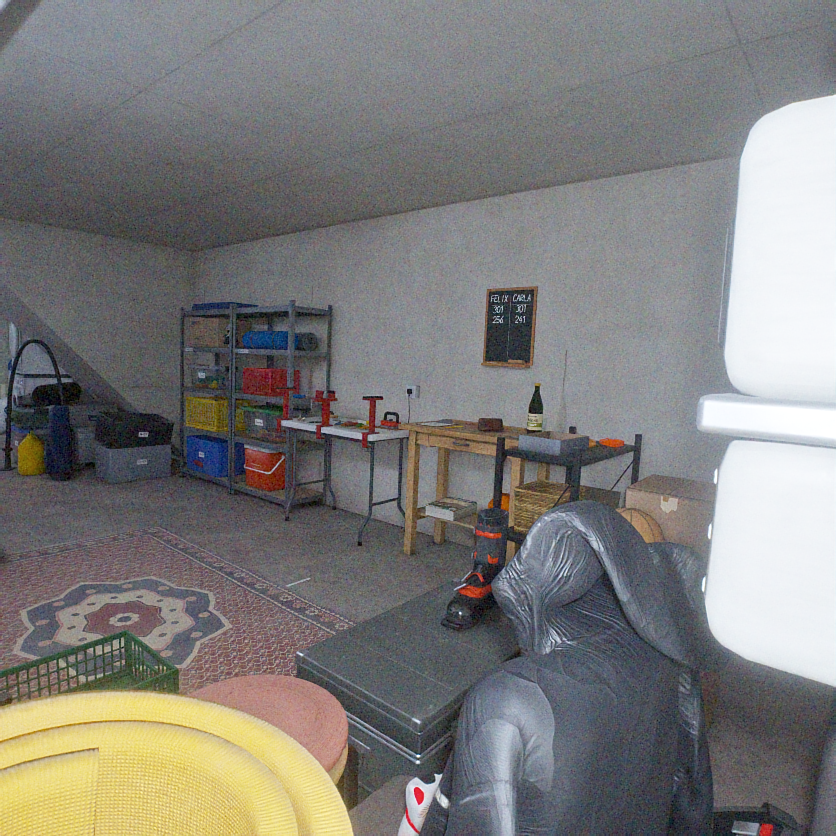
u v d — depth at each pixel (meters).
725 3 1.512
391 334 4.088
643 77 1.948
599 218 3.055
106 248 5.130
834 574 0.202
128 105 2.346
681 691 0.706
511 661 0.450
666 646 0.507
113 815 0.308
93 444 5.523
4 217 4.467
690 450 2.820
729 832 0.792
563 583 0.500
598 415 3.122
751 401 0.212
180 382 5.303
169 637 2.333
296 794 0.289
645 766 0.536
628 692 0.475
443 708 1.279
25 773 0.263
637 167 2.834
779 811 0.766
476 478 3.675
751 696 2.082
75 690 1.870
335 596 2.851
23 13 1.681
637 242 2.932
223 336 4.930
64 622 2.401
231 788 0.290
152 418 5.570
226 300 5.462
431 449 3.905
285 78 2.081
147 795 0.309
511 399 3.475
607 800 0.487
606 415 3.093
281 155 2.904
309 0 1.604
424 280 3.865
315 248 4.576
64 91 2.220
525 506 2.575
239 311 4.606
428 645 1.557
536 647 0.503
